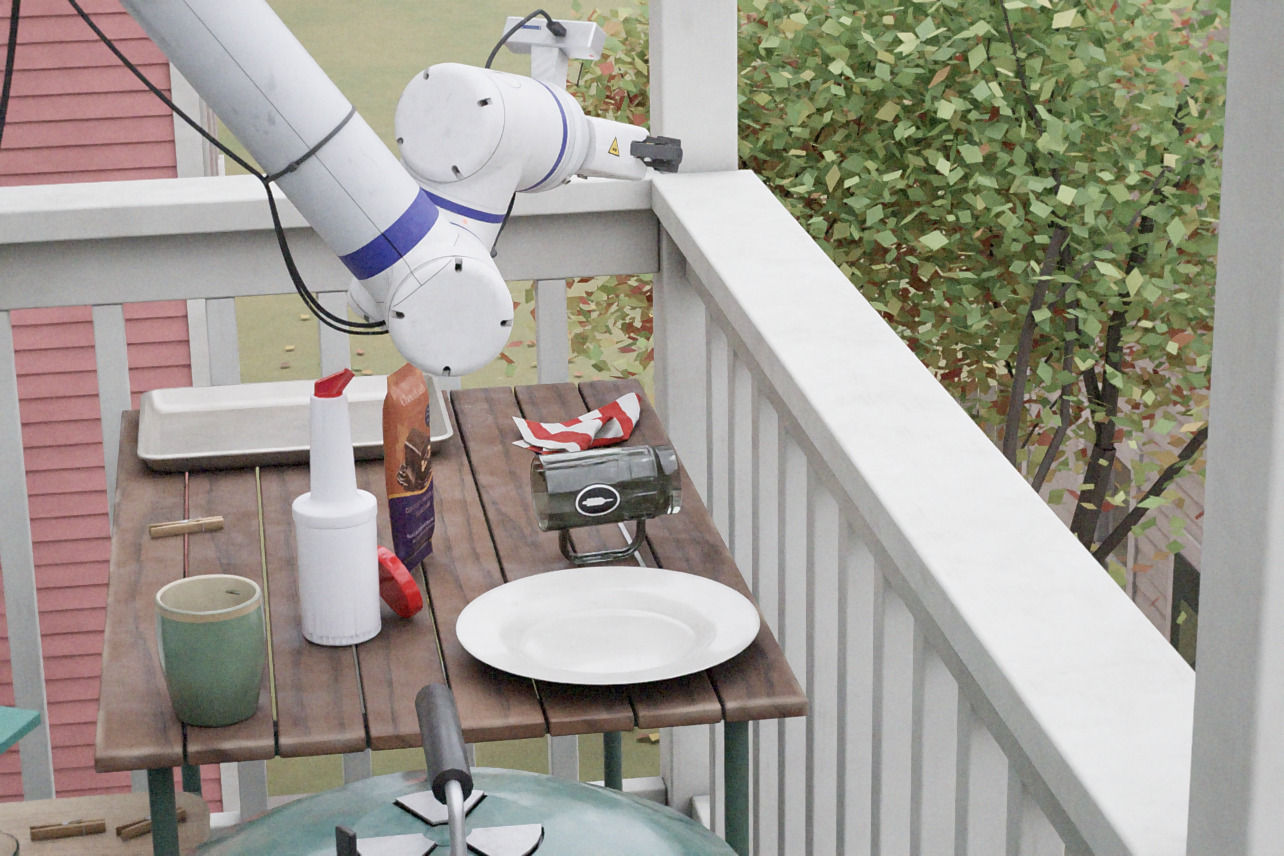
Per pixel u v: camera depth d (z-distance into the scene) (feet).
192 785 10.175
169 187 10.025
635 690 7.463
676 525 8.692
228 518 8.826
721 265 8.831
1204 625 4.604
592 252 10.244
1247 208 4.284
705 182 9.953
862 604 7.842
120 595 8.200
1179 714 5.454
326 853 5.593
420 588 8.212
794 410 7.682
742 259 8.898
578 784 5.959
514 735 7.284
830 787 8.504
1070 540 6.395
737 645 7.565
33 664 10.427
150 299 10.042
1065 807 5.300
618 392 10.041
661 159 8.047
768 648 7.726
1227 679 4.510
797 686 7.470
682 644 7.725
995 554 6.317
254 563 8.436
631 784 11.037
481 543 8.568
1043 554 6.311
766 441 9.041
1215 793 4.603
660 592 7.988
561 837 5.637
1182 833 4.960
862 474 6.885
